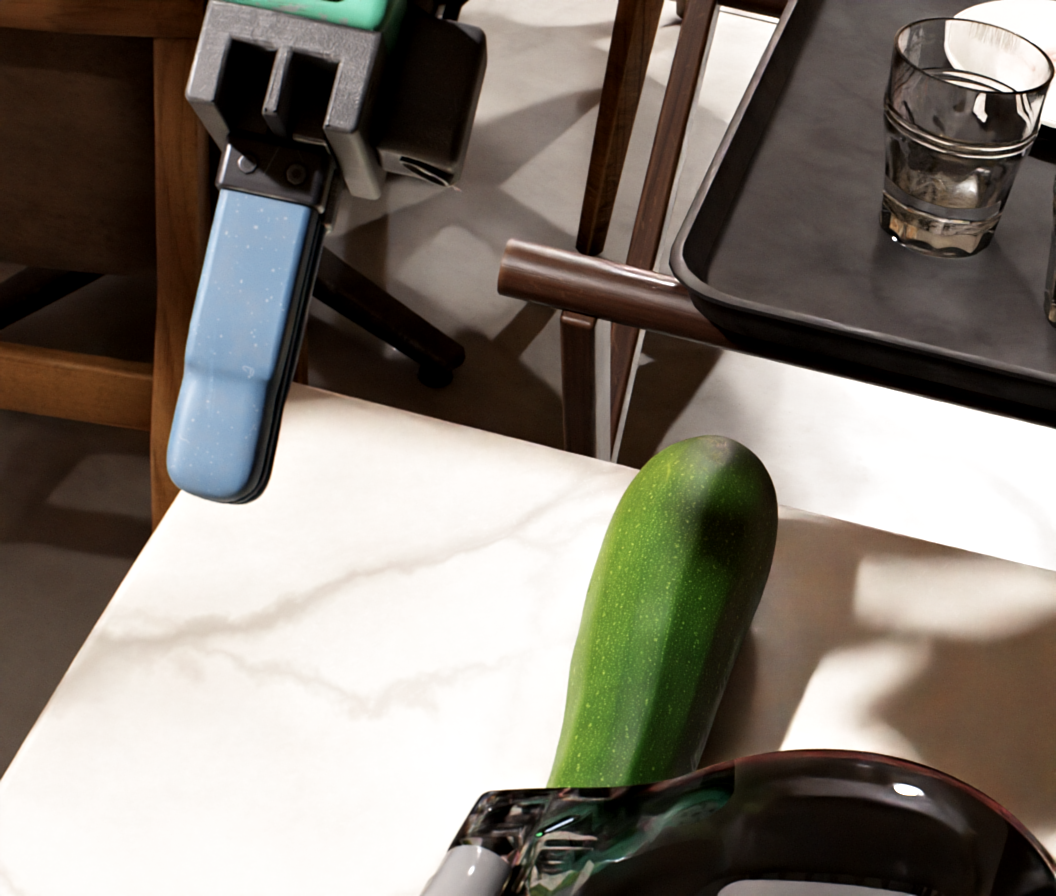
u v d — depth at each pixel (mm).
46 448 2115
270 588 700
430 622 705
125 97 1495
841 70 1327
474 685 687
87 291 2334
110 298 2333
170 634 672
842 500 2328
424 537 737
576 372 1159
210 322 433
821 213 1190
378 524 737
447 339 2331
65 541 2016
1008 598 777
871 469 2380
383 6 422
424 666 688
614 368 1449
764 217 1175
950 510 2352
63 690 642
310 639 686
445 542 737
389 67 450
